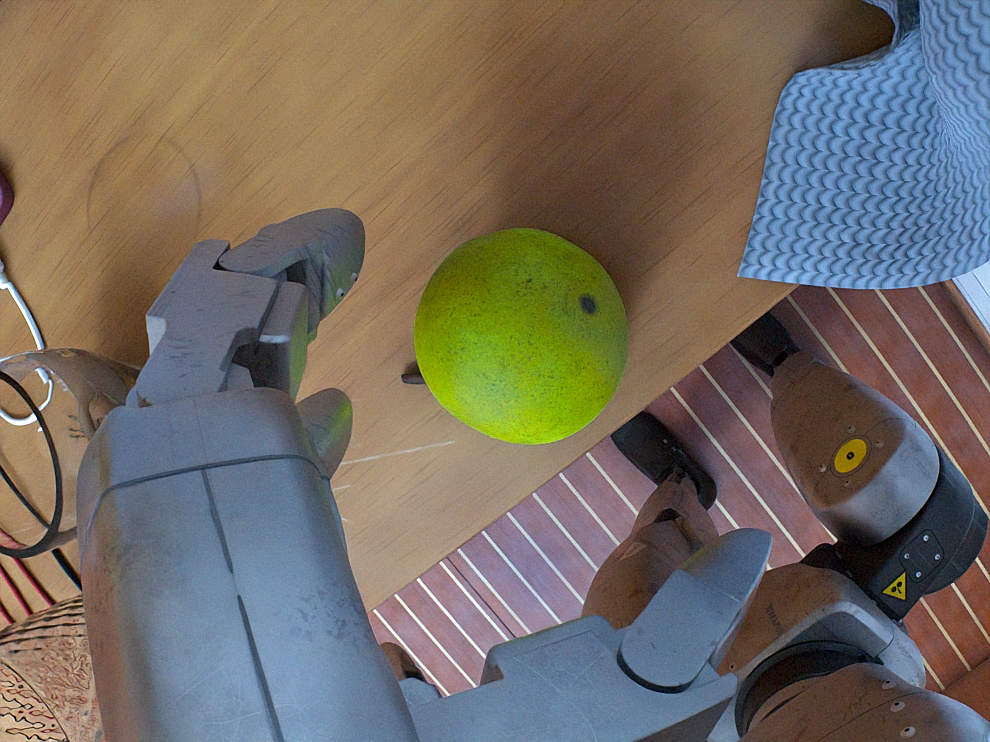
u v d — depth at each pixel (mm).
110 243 325
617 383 241
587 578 1244
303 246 166
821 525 1146
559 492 1234
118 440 101
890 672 315
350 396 307
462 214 287
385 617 1341
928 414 1084
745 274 266
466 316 221
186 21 302
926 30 193
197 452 102
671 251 272
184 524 92
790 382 659
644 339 278
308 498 102
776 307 1118
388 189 292
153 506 93
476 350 220
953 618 1113
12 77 328
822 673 384
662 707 113
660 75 263
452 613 1309
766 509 1162
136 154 316
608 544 1228
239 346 138
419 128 286
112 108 316
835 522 477
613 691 114
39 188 331
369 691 88
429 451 303
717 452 1168
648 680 117
